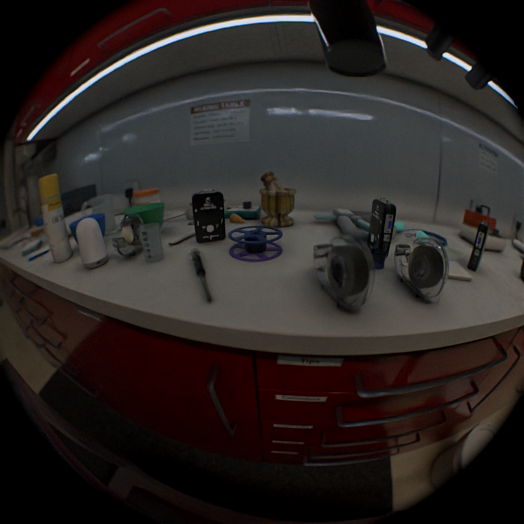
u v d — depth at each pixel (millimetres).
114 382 389
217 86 533
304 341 190
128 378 342
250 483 488
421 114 463
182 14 193
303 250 370
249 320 206
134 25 193
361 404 255
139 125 610
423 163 535
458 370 208
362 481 434
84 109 496
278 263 324
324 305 227
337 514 300
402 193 595
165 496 300
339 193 635
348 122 535
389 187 596
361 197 628
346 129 546
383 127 518
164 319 208
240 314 214
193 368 261
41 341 553
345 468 520
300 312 217
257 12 220
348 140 560
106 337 283
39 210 876
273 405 276
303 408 271
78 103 416
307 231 470
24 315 506
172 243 391
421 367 208
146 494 248
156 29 210
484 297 200
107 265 312
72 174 728
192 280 276
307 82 498
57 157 693
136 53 277
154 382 315
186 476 479
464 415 305
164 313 209
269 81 512
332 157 592
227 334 201
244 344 203
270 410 286
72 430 235
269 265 317
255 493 441
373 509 274
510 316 145
